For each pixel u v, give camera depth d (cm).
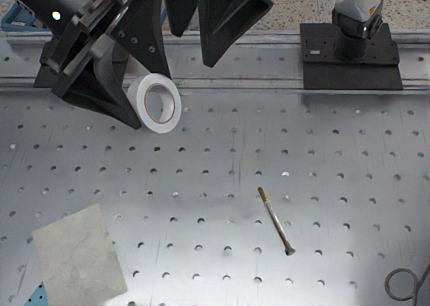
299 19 211.3
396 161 74.0
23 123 84.8
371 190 71.3
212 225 69.9
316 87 79.9
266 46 90.9
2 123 85.2
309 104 82.3
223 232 69.1
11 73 88.6
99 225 71.1
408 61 86.6
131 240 69.4
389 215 68.6
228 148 78.0
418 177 72.0
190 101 84.9
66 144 81.2
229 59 90.5
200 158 77.3
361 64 81.7
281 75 83.0
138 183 75.3
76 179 76.7
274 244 67.3
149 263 67.1
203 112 83.1
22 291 66.1
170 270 66.2
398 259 64.6
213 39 34.5
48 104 87.1
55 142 81.6
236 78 83.7
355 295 62.2
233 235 68.7
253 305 62.4
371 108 80.7
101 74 30.7
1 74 88.7
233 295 63.4
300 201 71.1
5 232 71.8
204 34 33.5
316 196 71.4
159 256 67.6
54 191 75.6
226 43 35.6
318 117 80.4
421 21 204.4
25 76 87.9
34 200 74.9
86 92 34.9
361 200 70.4
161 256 67.6
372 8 67.6
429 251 65.0
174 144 79.4
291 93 84.2
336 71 81.8
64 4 30.6
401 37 86.4
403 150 75.1
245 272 65.2
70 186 75.9
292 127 79.6
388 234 66.9
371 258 65.0
